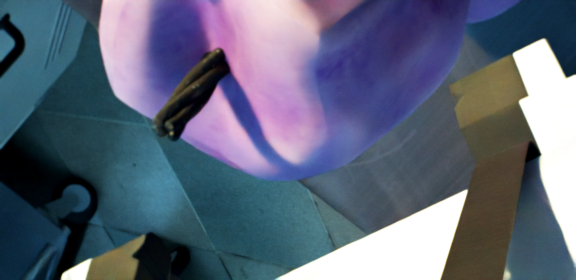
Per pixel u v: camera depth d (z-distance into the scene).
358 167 0.436
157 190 2.375
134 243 0.165
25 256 2.564
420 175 0.421
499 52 0.356
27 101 1.828
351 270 0.110
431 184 0.422
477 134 0.146
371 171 0.434
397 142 0.414
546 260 0.097
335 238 2.178
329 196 0.461
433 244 0.107
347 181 0.446
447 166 0.410
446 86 0.380
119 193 2.465
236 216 2.295
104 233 2.640
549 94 0.141
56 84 2.263
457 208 0.111
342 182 0.448
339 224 2.137
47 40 1.698
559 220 0.101
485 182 0.108
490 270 0.088
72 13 1.732
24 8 1.477
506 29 0.348
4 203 2.377
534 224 0.102
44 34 1.659
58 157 2.483
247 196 2.221
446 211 0.111
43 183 2.610
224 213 2.310
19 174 2.639
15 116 1.817
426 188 0.425
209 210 2.330
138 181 2.386
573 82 0.140
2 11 1.396
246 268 2.430
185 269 2.571
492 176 0.109
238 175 2.182
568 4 0.328
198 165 2.225
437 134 0.400
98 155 2.389
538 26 0.340
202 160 2.205
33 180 2.625
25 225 2.442
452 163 0.407
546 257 0.098
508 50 0.354
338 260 0.114
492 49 0.357
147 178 2.359
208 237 2.417
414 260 0.107
